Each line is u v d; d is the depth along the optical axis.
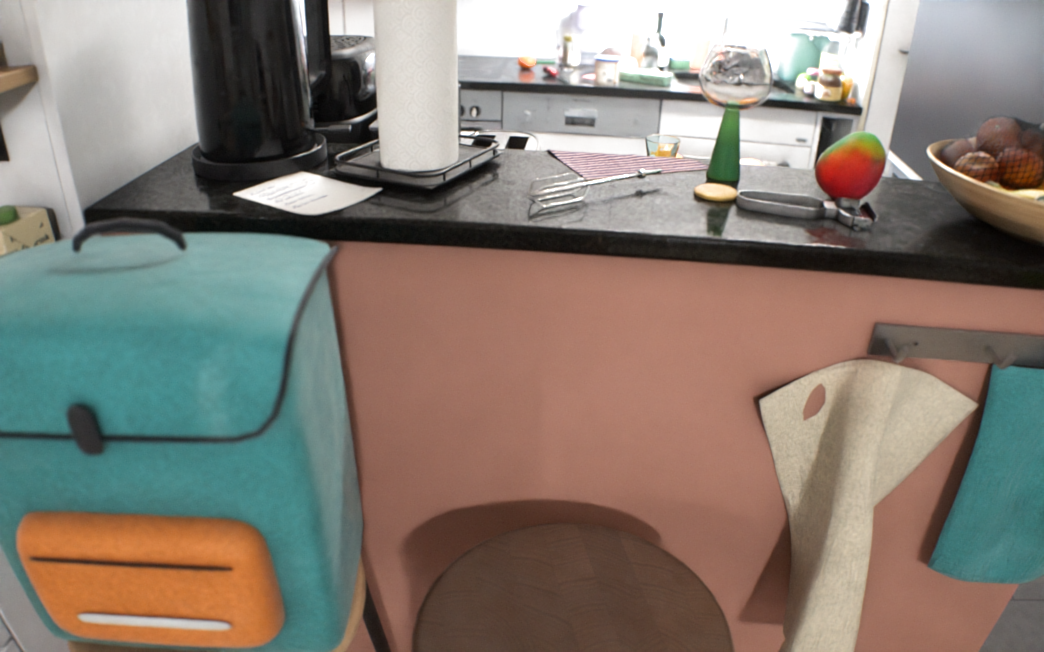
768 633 1.070
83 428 0.493
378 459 0.962
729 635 0.717
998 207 0.721
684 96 2.423
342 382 0.700
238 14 0.787
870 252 0.729
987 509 0.857
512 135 1.178
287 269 0.570
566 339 0.842
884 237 0.762
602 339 0.838
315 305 0.595
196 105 0.858
